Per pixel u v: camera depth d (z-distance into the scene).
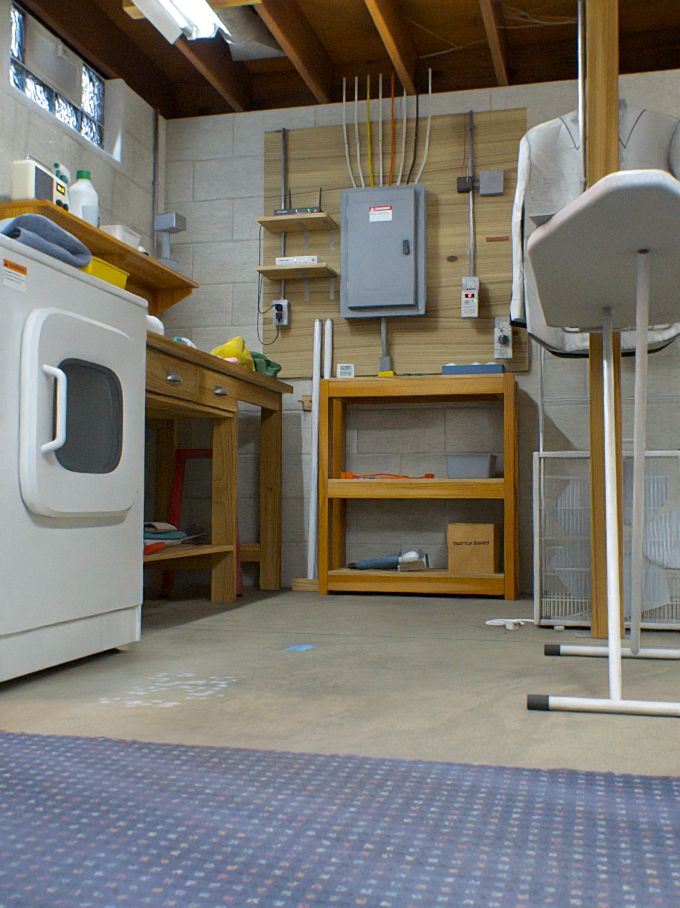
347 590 4.073
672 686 2.089
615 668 1.851
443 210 4.372
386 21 3.827
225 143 4.664
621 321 2.647
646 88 4.201
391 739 1.614
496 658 2.454
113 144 4.283
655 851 1.089
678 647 2.652
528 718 1.775
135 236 3.932
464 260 4.339
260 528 4.366
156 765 1.435
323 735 1.640
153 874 1.016
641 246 1.871
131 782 1.348
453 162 4.371
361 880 1.002
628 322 2.661
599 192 1.569
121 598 2.453
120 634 2.473
